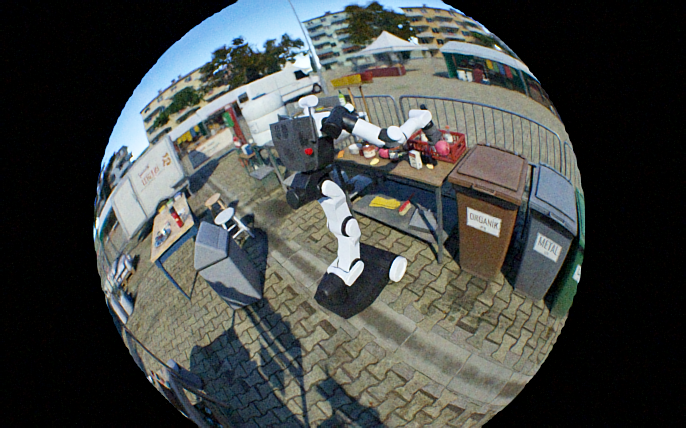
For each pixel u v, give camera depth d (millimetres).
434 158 1659
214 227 1962
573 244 773
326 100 2570
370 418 1095
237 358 1707
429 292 1763
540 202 894
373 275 1853
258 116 3326
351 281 1746
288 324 1906
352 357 1538
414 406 1079
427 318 1598
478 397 902
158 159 4242
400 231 2387
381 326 1679
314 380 1446
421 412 1018
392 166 1748
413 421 973
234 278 1952
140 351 1726
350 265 1768
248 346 1796
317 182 1340
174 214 2128
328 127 1076
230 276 1928
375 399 1218
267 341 1811
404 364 1379
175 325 2145
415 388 1196
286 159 1275
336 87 2166
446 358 1295
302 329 1835
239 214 3699
